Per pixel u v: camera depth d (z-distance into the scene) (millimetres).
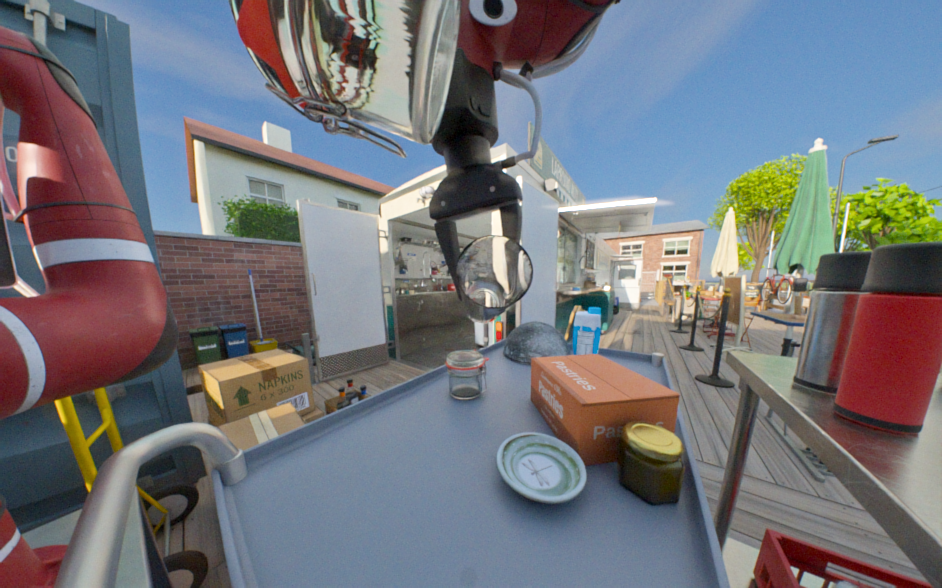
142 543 304
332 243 2346
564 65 258
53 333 222
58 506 824
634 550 178
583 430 257
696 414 1713
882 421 281
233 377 816
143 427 991
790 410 358
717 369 2210
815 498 994
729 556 623
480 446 303
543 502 203
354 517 209
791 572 454
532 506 218
